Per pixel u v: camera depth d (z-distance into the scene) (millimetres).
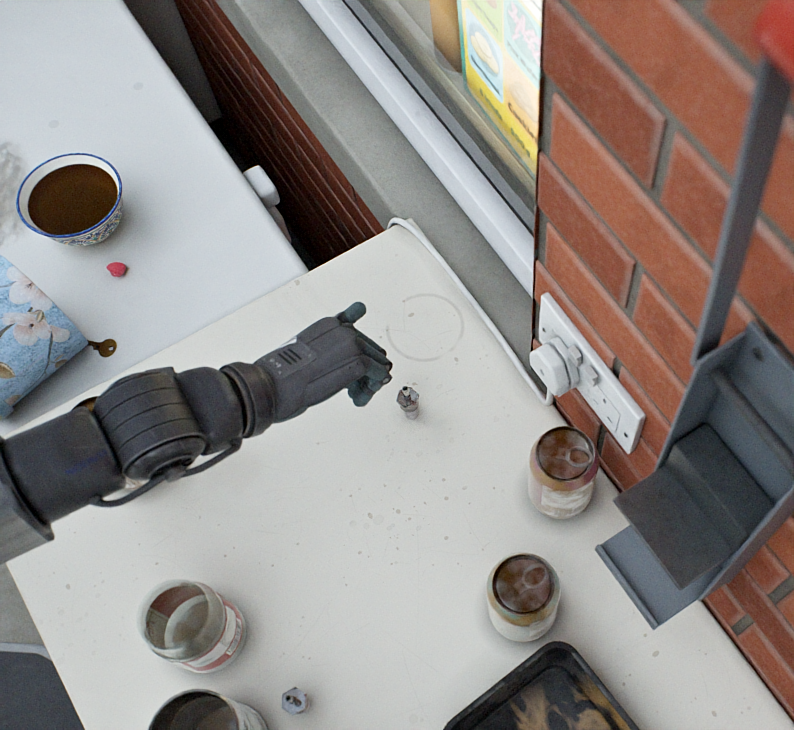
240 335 1055
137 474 734
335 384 823
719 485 667
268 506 976
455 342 1055
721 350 562
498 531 968
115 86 1257
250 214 1179
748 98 449
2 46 1282
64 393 1078
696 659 919
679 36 470
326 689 904
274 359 823
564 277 796
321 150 1387
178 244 1160
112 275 1139
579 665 874
